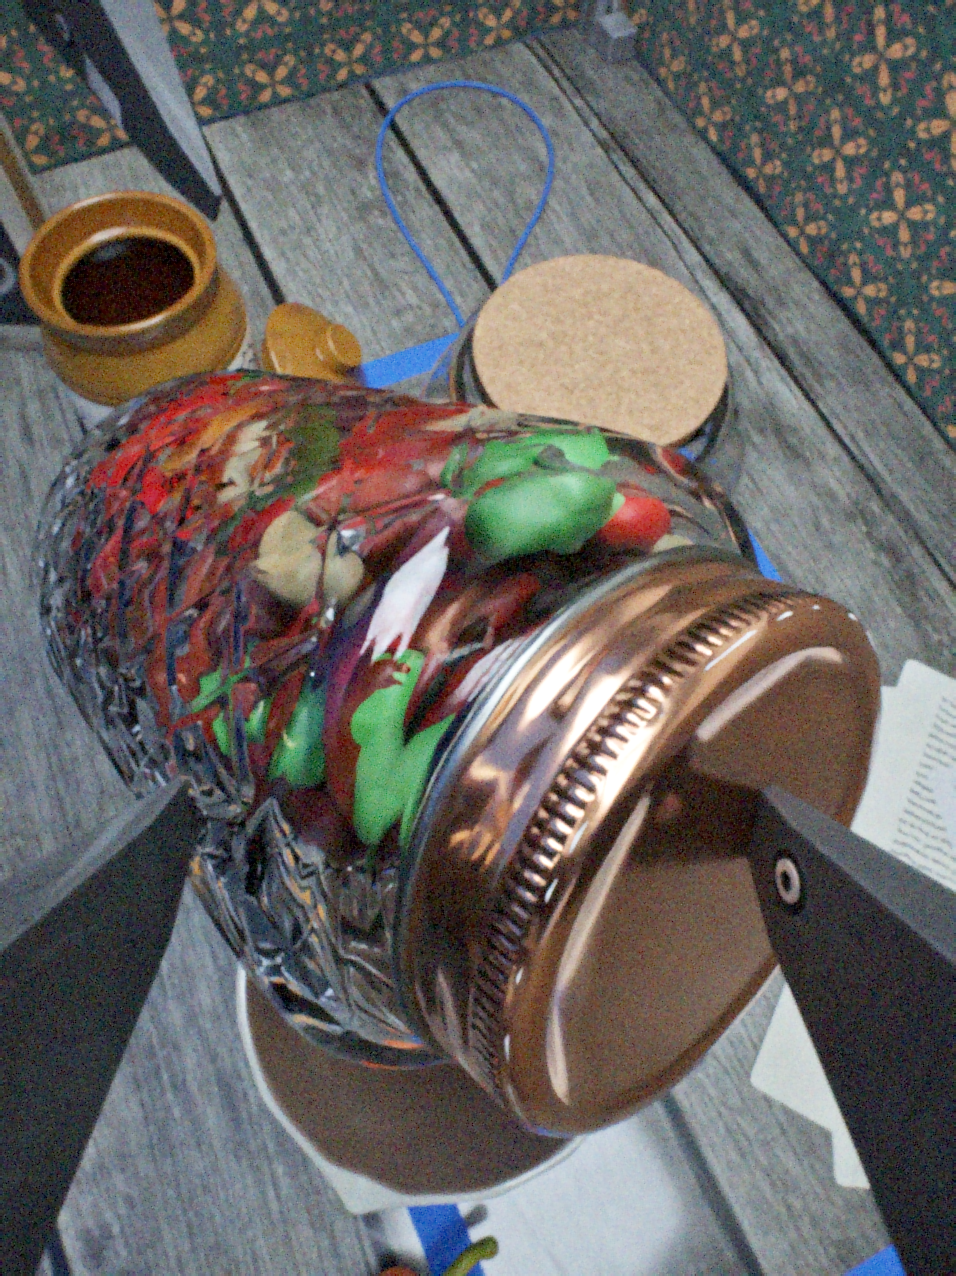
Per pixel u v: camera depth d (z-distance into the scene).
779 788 0.119
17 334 0.612
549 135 0.735
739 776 0.112
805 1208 0.434
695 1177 0.438
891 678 0.549
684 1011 0.130
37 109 0.661
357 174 0.709
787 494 0.600
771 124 0.670
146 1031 0.457
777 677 0.109
